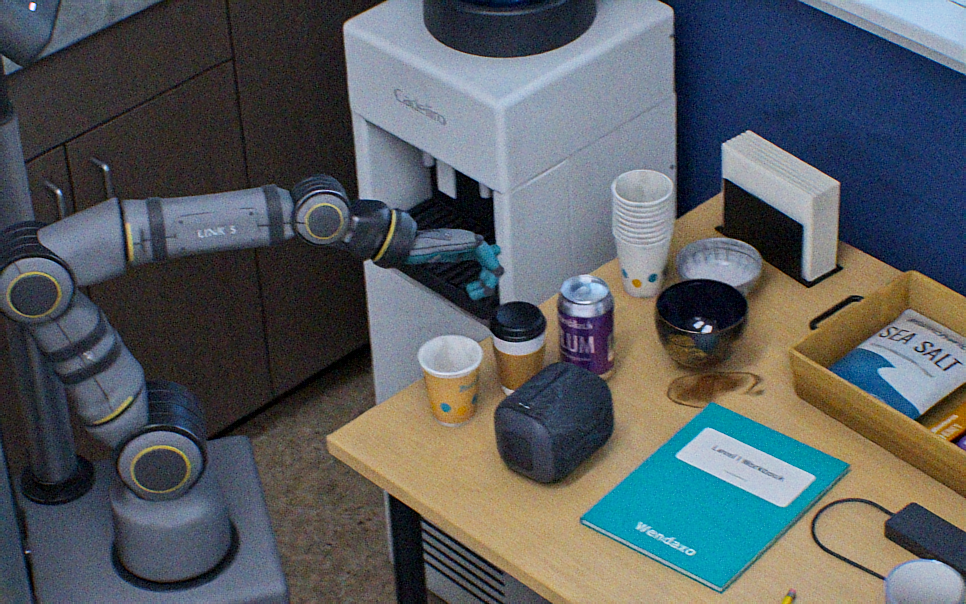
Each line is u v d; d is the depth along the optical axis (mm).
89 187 3684
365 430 3059
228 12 3739
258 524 3067
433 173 3616
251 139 3871
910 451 2945
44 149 3597
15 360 3019
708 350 3049
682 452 2986
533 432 2908
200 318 3951
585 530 2902
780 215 3222
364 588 3940
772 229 3247
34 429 3071
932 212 3305
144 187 3759
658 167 3518
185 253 2795
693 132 3585
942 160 3251
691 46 3509
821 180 3197
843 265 3272
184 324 3932
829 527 2887
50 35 2728
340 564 3985
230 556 3022
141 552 2968
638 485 2944
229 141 3841
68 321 2804
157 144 3742
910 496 2921
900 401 2995
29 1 2729
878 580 2815
